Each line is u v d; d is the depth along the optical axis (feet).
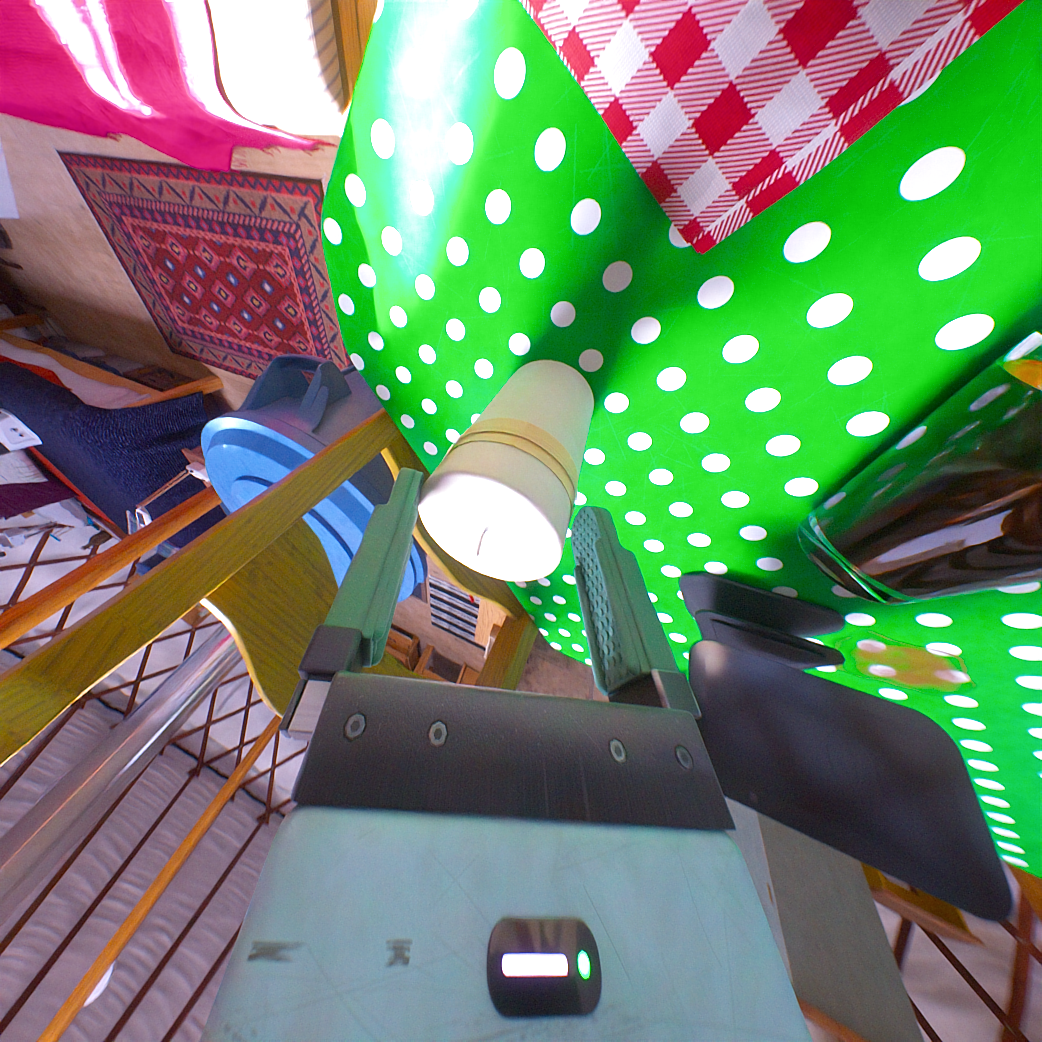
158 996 5.861
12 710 0.548
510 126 0.552
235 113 1.987
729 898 0.189
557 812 0.201
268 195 3.431
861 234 0.471
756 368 0.615
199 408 5.762
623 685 0.338
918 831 0.557
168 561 0.740
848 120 0.413
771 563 0.849
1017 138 0.383
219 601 0.798
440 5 0.503
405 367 0.950
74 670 0.607
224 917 7.285
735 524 0.824
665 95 0.456
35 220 5.372
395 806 0.186
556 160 0.554
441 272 0.745
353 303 0.890
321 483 0.971
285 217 3.514
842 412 0.602
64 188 4.647
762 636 0.853
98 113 2.349
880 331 0.521
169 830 8.139
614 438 0.817
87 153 4.104
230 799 9.741
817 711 0.664
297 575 0.948
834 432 0.625
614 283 0.625
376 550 0.341
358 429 1.097
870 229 0.465
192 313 5.141
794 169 0.452
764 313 0.564
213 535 0.768
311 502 0.941
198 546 0.745
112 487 5.439
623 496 0.911
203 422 5.897
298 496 0.918
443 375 0.912
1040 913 4.373
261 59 1.725
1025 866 1.164
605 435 0.822
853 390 0.577
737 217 0.501
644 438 0.786
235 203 3.654
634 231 0.568
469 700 0.234
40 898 5.939
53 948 5.677
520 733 0.227
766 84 0.420
